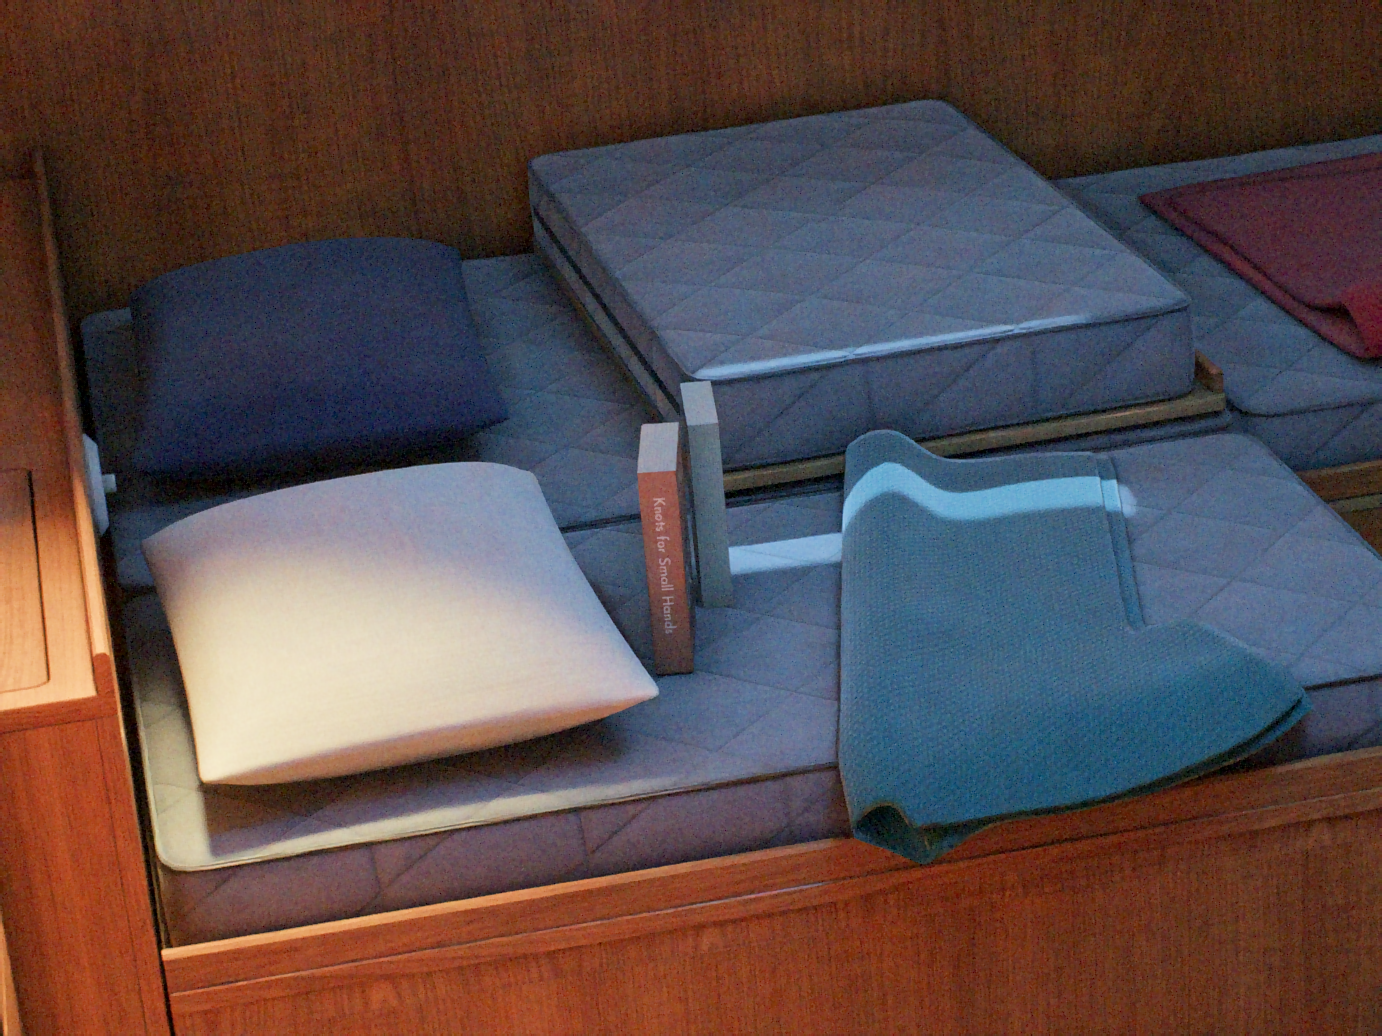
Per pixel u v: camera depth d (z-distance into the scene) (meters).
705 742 2.857
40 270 3.643
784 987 2.863
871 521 3.160
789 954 2.852
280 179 4.041
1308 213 3.928
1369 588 3.041
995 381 3.375
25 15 3.907
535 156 4.095
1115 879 2.891
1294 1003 2.976
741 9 4.080
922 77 4.159
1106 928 2.907
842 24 4.113
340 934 2.758
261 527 3.017
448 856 2.772
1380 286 3.545
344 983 2.771
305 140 4.029
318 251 3.722
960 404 3.376
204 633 2.890
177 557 3.062
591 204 3.847
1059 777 2.806
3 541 2.944
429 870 2.772
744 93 4.120
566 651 2.801
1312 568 3.088
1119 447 3.400
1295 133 4.288
